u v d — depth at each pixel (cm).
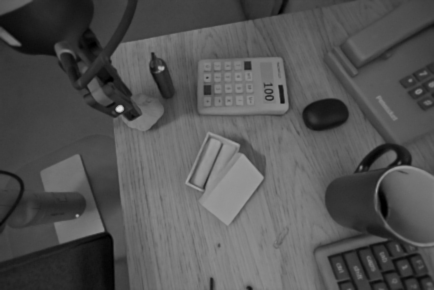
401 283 24.2
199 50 35.6
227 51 35.6
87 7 15.0
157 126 31.8
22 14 12.3
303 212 28.4
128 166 30.1
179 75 34.3
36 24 13.0
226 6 131.6
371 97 30.8
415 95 29.1
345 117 29.6
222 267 26.6
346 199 23.8
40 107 112.3
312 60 35.1
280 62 32.7
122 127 31.8
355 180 23.6
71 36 14.6
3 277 22.3
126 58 35.2
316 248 26.8
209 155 28.6
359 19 37.5
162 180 29.6
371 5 38.4
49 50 14.5
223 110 31.0
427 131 28.6
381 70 31.0
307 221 28.1
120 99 18.5
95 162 73.9
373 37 28.8
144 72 34.4
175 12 130.2
